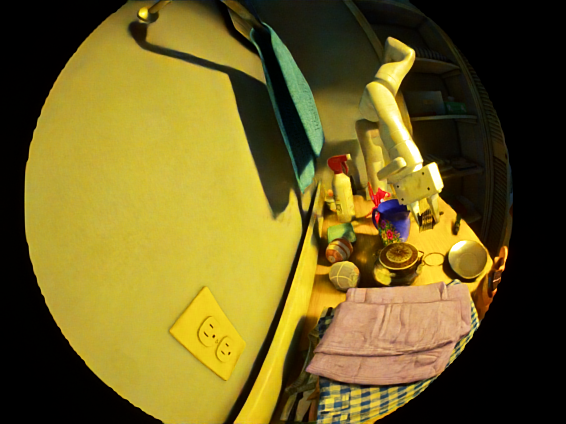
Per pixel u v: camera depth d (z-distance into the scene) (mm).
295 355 284
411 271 296
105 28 62
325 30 731
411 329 158
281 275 395
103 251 101
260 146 417
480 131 572
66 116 68
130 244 126
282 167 537
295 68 334
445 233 412
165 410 65
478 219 767
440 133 1017
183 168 200
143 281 128
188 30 213
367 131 731
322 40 765
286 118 357
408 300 210
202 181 227
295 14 724
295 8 702
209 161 246
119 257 113
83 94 80
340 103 882
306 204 735
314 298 426
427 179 291
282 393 203
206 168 238
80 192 89
